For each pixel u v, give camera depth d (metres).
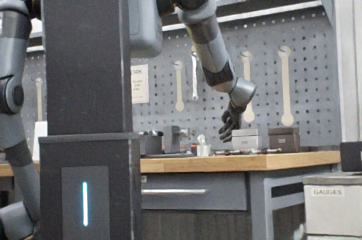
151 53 1.592
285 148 1.956
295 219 2.323
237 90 2.122
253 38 2.376
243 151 1.887
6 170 2.116
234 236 2.447
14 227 1.648
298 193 2.009
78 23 1.416
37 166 2.046
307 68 2.262
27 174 1.600
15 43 1.558
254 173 1.688
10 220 1.644
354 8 2.242
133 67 2.655
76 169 1.378
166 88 2.569
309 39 2.263
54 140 1.389
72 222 1.372
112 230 1.361
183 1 1.592
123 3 1.433
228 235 2.466
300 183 2.032
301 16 2.282
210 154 1.798
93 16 1.412
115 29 1.404
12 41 1.556
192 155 1.944
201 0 1.596
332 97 2.212
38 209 1.656
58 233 1.377
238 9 2.334
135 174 1.402
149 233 2.659
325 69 2.228
